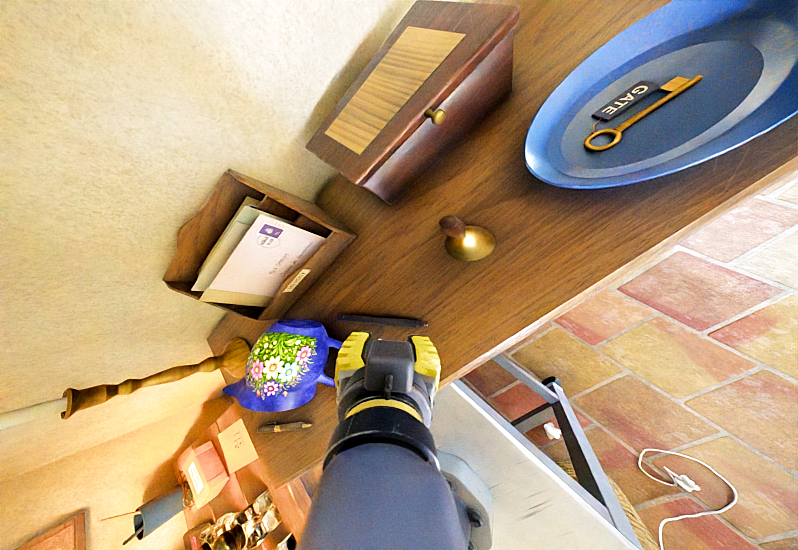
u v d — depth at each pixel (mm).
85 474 593
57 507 533
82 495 564
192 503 595
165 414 767
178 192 272
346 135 238
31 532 493
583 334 800
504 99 242
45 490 544
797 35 145
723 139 151
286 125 282
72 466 593
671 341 695
